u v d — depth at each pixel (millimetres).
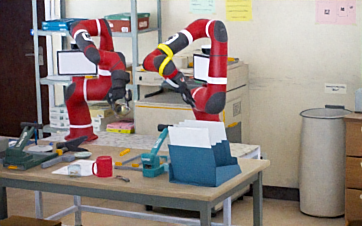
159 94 6859
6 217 5813
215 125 4516
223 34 5111
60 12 7515
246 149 5454
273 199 7003
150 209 6781
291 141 6877
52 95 7730
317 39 6650
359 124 5987
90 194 4687
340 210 6471
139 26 7005
